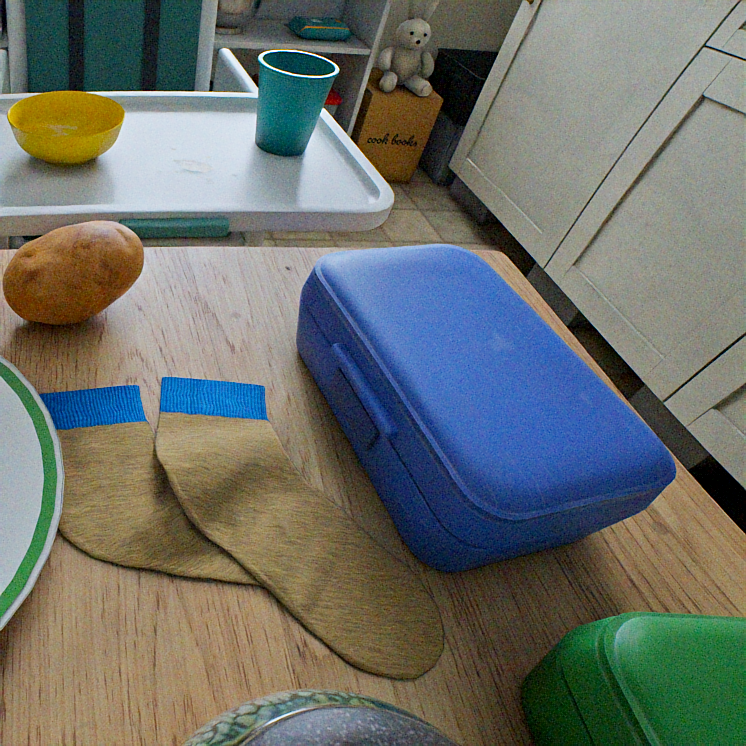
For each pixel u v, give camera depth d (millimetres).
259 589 301
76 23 876
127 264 395
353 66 1853
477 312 338
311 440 366
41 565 289
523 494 253
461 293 350
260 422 371
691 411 1151
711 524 322
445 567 296
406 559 310
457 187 2008
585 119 1383
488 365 308
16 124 601
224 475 331
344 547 311
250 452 344
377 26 1683
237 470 335
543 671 241
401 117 1898
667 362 1199
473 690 263
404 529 311
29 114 618
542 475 259
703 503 332
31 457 334
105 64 923
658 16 1195
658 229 1215
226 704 262
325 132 661
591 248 1391
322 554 309
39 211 515
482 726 252
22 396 362
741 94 1049
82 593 299
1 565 290
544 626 283
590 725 210
